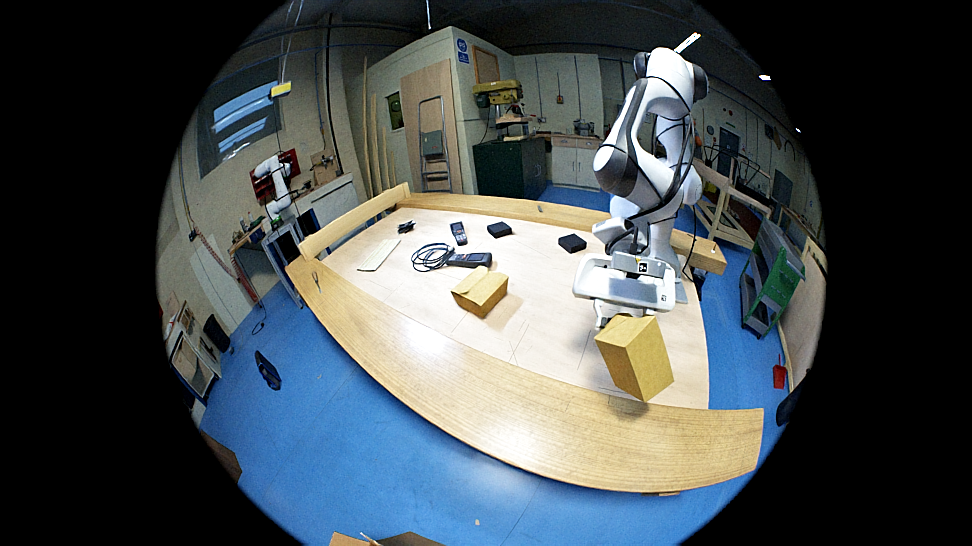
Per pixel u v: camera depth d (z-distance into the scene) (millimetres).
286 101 1350
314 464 529
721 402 541
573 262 756
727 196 1919
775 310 490
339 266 914
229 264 1260
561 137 2827
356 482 528
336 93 1866
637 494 387
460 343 506
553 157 3077
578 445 281
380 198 1319
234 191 1148
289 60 929
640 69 283
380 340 523
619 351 259
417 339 523
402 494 531
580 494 493
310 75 1445
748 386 474
